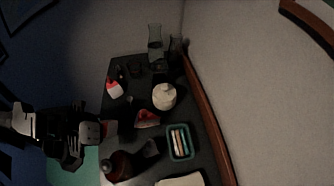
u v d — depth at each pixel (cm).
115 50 68.9
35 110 88.9
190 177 30.3
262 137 19.9
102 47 64.0
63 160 31.1
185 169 34.9
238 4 19.8
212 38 36.2
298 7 6.0
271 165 15.8
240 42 23.9
